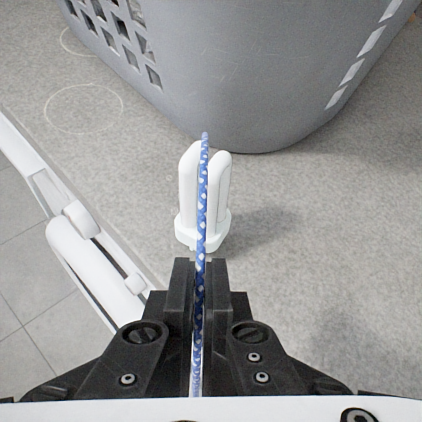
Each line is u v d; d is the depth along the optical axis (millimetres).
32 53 399
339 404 59
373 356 265
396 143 393
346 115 408
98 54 398
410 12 301
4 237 1246
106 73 396
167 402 57
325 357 261
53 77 383
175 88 303
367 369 260
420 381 260
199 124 326
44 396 70
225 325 95
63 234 568
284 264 297
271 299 279
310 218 325
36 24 428
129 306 508
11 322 1102
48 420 52
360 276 300
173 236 298
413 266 311
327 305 282
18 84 371
